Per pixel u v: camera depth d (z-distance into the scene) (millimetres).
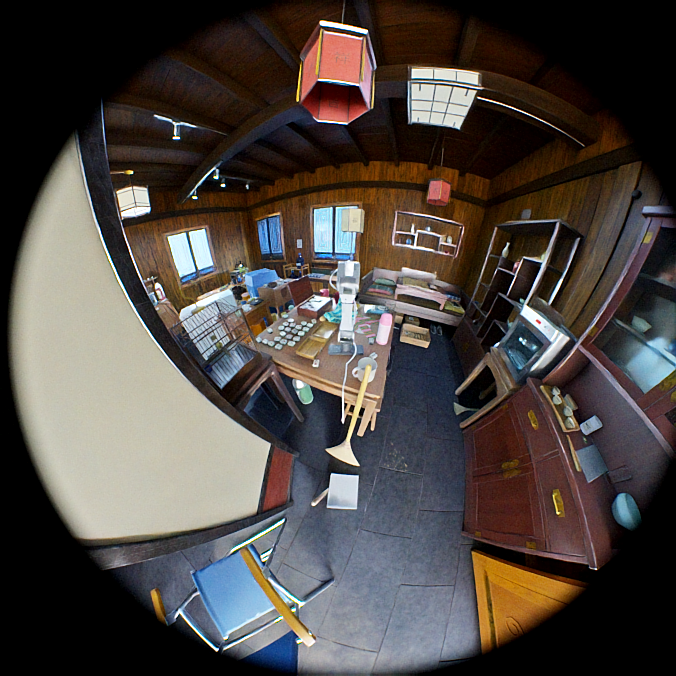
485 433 713
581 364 263
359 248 2771
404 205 2002
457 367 1690
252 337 525
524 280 769
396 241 2463
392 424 1131
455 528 371
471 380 1172
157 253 1189
